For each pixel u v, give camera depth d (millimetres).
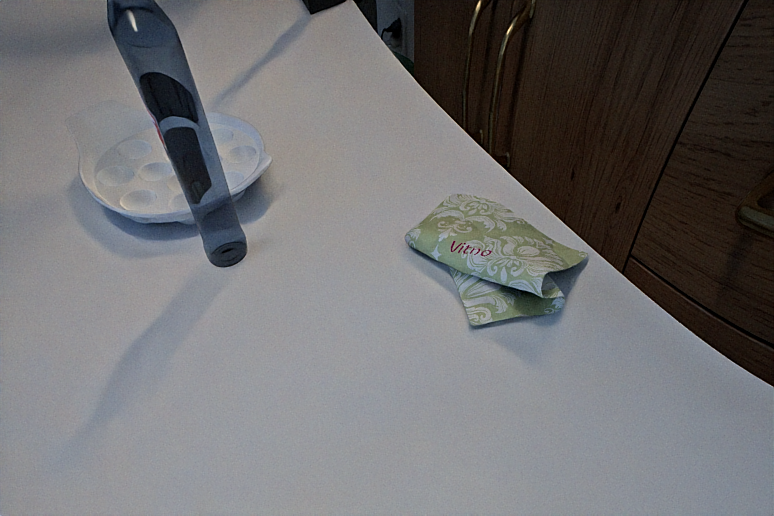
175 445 302
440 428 286
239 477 283
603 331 315
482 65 771
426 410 295
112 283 410
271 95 591
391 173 465
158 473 291
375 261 388
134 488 287
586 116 606
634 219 575
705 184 502
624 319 319
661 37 524
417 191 441
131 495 284
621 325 316
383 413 298
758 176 470
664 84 523
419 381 310
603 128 587
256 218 447
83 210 475
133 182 467
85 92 597
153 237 446
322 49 643
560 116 643
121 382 341
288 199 460
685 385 283
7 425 326
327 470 279
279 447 292
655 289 574
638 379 290
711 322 525
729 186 486
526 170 730
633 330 313
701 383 282
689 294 537
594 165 609
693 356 294
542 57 655
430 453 277
